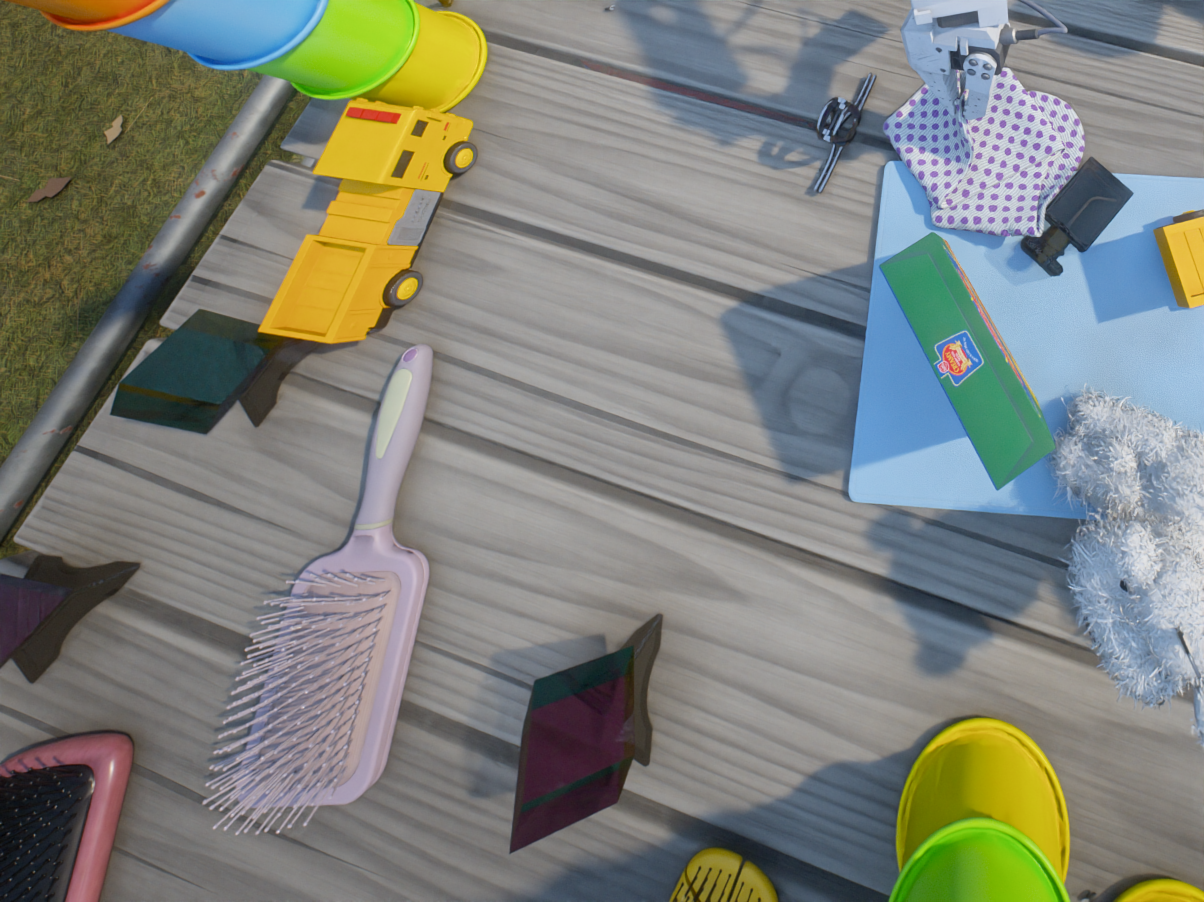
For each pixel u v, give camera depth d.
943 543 0.416
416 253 0.474
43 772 0.362
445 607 0.408
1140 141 0.513
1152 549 0.308
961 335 0.339
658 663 0.396
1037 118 0.505
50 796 0.360
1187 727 0.382
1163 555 0.313
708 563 0.414
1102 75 0.535
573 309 0.472
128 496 0.432
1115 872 0.359
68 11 0.322
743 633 0.401
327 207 0.502
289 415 0.449
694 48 0.548
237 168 1.004
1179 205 0.488
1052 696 0.388
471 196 0.504
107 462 0.440
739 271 0.481
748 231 0.492
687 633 0.401
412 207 0.468
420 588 0.403
